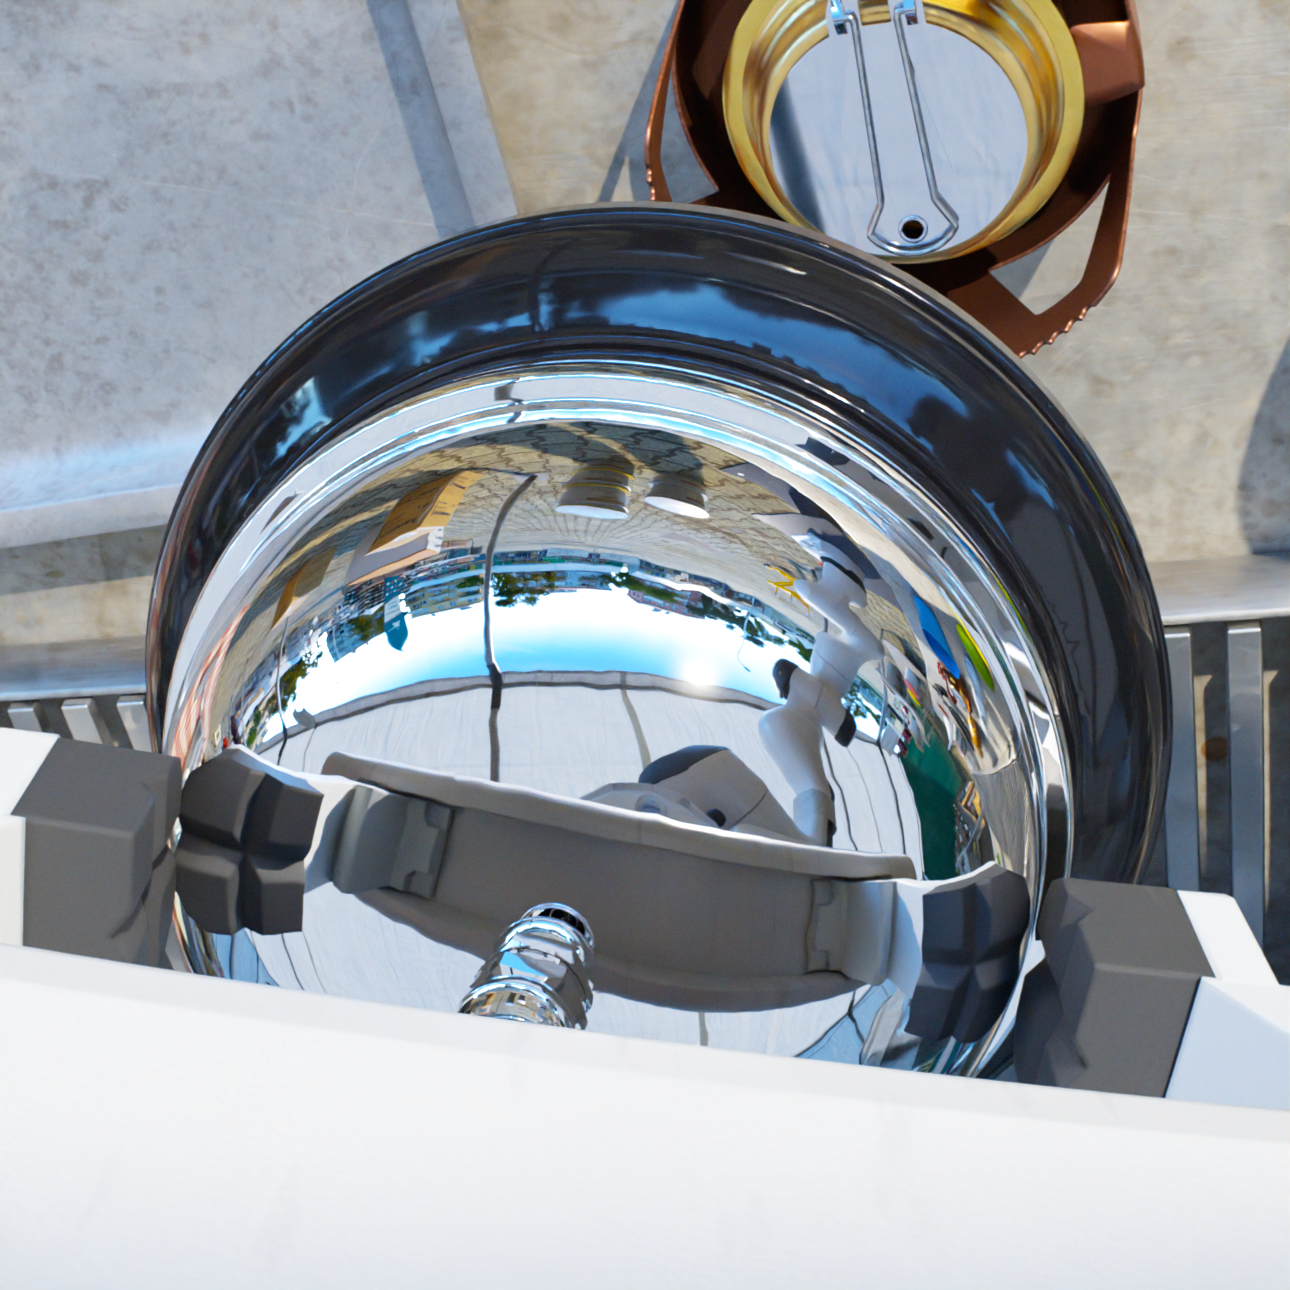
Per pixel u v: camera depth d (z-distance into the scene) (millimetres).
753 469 162
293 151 485
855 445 168
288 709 157
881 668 155
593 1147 105
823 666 153
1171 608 501
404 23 459
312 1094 106
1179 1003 152
